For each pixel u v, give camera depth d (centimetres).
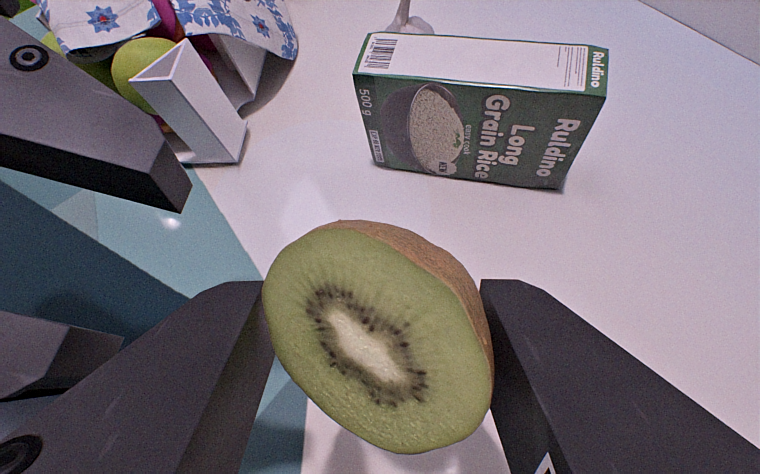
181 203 11.3
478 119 28.0
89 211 39.9
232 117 37.6
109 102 9.6
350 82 42.5
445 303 7.6
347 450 27.6
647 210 32.0
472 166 33.3
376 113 30.3
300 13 48.6
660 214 31.7
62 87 9.5
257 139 40.9
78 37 31.4
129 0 32.4
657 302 28.9
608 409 6.5
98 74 34.2
